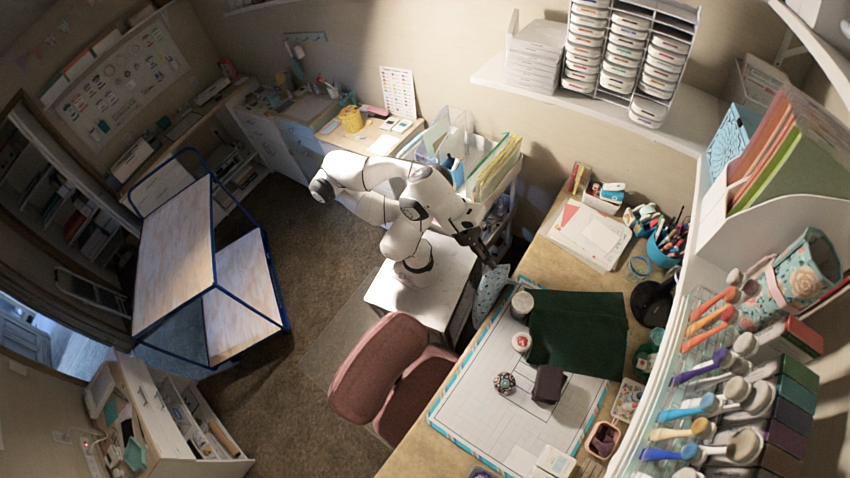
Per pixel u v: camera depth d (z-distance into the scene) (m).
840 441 0.118
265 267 1.975
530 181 1.476
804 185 0.216
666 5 0.430
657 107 0.564
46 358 2.158
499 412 0.881
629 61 0.525
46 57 1.061
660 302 0.926
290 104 1.834
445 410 0.914
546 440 0.809
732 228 0.342
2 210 1.165
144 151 1.863
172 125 2.159
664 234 0.986
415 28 1.138
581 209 1.181
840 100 0.230
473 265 1.355
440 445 0.866
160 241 1.458
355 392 0.995
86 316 1.678
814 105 0.196
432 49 1.185
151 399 1.215
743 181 0.334
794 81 0.402
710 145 0.511
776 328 0.237
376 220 1.087
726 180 0.384
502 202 1.640
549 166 1.323
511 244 2.002
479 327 1.151
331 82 1.785
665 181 0.975
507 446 0.824
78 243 2.254
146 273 1.352
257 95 2.204
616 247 1.068
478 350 0.995
